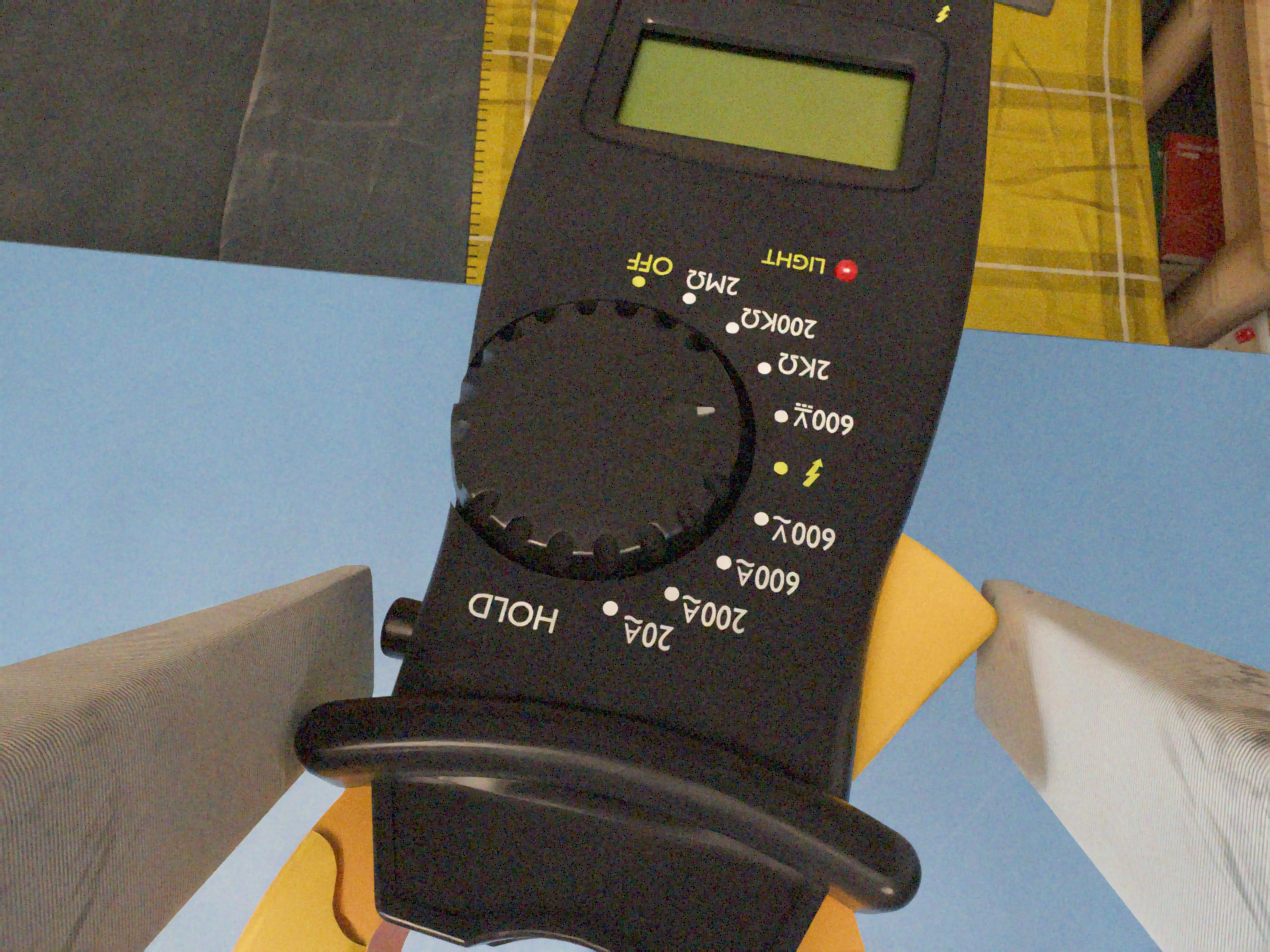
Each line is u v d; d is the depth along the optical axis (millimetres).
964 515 409
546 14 1002
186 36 1028
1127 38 1034
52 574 393
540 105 136
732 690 101
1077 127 1006
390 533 401
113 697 70
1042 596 109
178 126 999
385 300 428
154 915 74
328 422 412
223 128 1011
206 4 1045
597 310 118
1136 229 989
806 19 143
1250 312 972
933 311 121
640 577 106
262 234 967
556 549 107
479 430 110
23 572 393
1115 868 82
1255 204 938
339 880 99
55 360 417
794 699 101
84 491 402
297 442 410
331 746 95
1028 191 984
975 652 394
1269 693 73
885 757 382
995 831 376
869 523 109
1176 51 1109
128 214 968
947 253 125
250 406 413
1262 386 427
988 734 385
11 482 402
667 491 107
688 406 113
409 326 425
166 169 983
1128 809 79
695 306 121
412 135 995
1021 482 413
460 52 1013
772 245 125
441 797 99
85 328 421
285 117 1006
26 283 425
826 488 111
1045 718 98
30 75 993
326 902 97
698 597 105
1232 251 940
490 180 956
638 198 128
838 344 119
